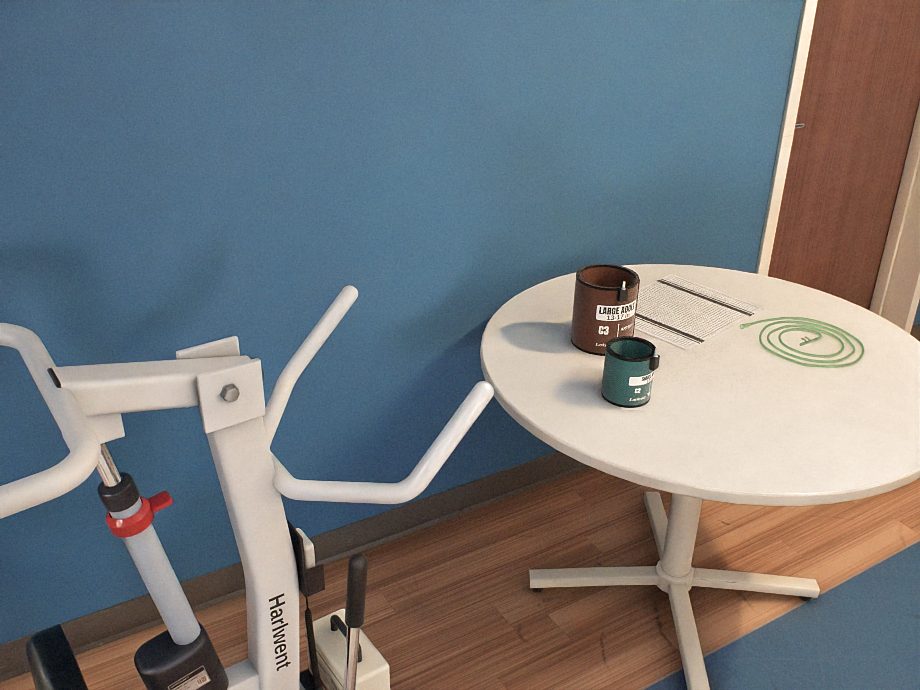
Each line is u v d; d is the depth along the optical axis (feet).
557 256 8.200
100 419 3.795
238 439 4.213
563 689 6.984
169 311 6.467
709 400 6.213
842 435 5.845
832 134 10.344
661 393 6.287
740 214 9.284
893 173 11.284
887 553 8.454
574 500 9.114
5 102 5.375
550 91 7.419
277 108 6.274
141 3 5.546
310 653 5.174
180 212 6.214
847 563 8.324
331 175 6.698
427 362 7.910
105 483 3.986
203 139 6.092
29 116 5.475
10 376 6.057
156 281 6.325
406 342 7.699
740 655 7.313
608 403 6.157
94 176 5.819
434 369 7.984
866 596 7.937
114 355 6.384
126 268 6.175
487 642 7.404
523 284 8.123
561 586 7.862
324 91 6.402
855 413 6.090
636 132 8.089
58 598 6.942
